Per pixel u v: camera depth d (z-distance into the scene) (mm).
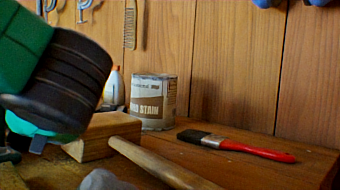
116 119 488
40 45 212
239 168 454
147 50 893
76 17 1104
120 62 971
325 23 591
